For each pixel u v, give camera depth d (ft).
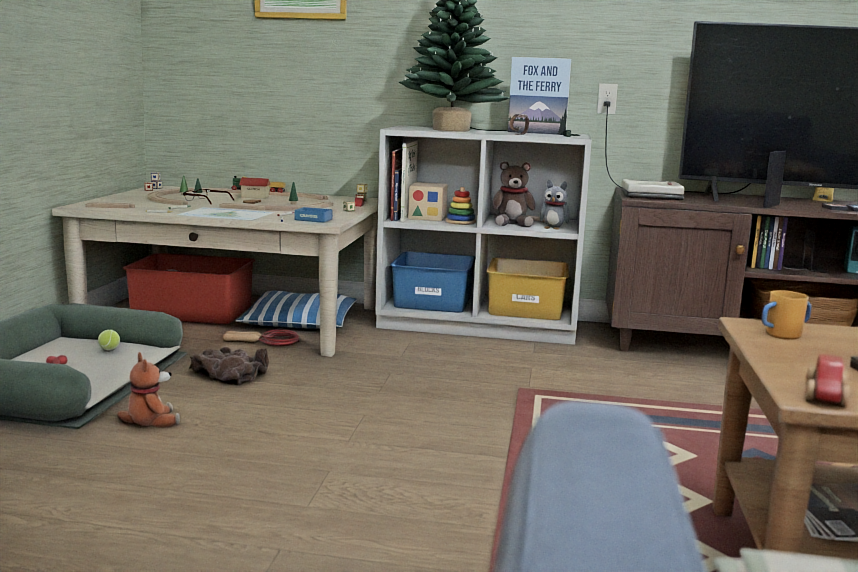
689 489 6.466
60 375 7.136
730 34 9.573
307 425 7.460
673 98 10.432
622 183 10.126
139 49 11.346
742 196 10.294
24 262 9.204
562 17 10.433
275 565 5.272
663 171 10.648
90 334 8.948
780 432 4.506
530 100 10.236
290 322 10.182
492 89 10.231
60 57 9.571
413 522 5.867
